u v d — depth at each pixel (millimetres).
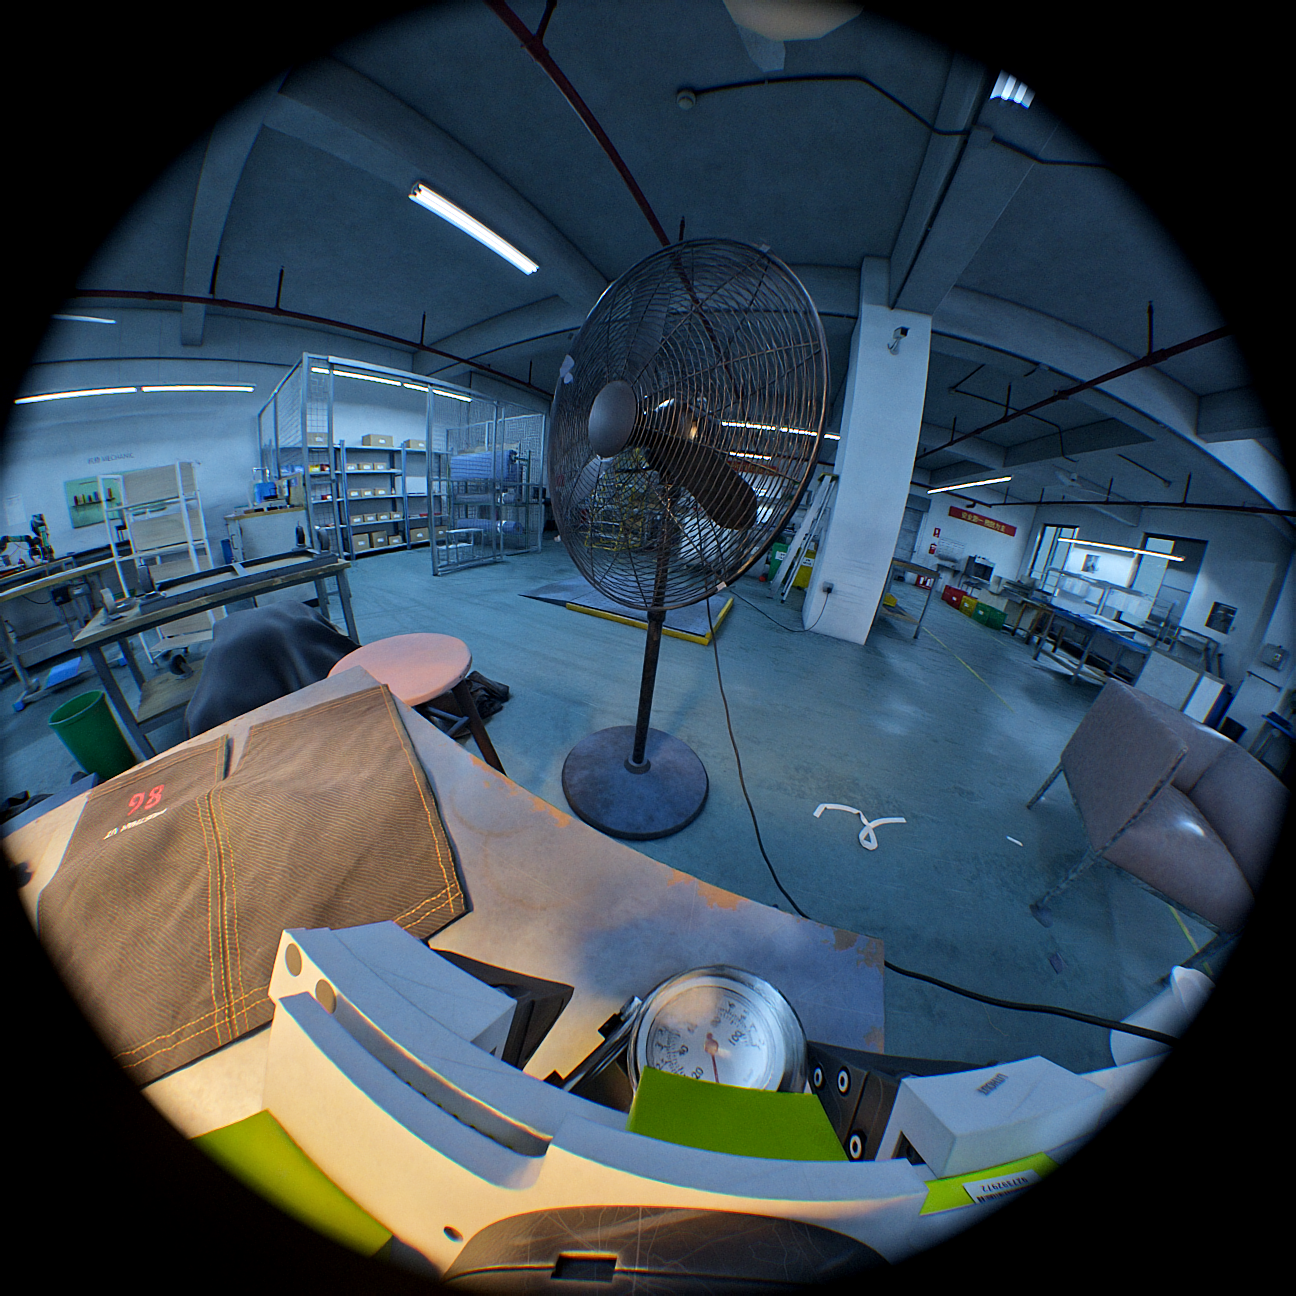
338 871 111
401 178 725
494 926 114
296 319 2038
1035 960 378
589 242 1885
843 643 2657
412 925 102
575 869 148
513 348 3336
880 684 1980
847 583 2571
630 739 1258
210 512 2142
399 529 4870
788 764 1243
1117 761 456
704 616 2700
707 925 125
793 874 794
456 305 2732
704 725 1454
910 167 596
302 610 904
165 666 1032
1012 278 944
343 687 251
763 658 2193
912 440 1941
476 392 2973
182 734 729
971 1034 294
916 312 1510
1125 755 429
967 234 675
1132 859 296
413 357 3868
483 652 1860
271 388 2283
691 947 115
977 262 1005
